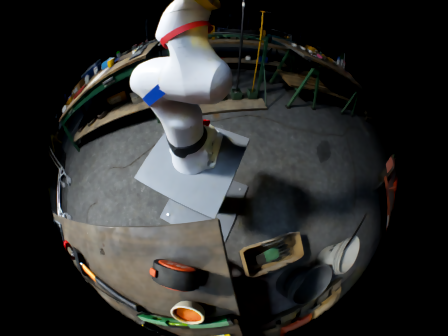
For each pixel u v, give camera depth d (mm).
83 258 185
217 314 187
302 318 375
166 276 171
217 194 519
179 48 191
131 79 262
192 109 371
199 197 512
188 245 266
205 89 241
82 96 708
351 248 656
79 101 725
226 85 252
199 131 418
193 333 134
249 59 1850
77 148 1251
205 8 126
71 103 642
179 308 162
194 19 149
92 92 773
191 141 422
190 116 366
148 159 573
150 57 955
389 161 744
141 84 258
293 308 614
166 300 197
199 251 261
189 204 500
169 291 212
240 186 1168
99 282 144
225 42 1378
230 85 264
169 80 239
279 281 784
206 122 485
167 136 418
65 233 193
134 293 188
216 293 218
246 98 1616
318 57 997
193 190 523
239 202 1112
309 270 583
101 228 258
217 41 1350
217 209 496
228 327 160
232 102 1571
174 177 542
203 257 256
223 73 234
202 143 461
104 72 748
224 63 237
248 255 939
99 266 199
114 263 221
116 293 154
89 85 685
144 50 840
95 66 738
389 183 686
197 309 160
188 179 540
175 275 175
